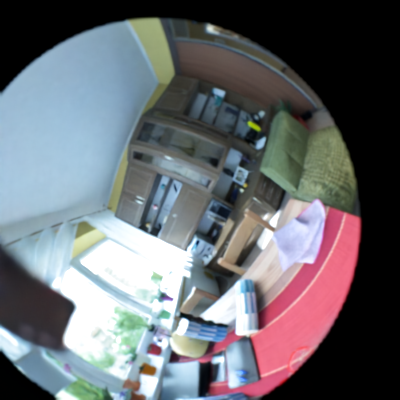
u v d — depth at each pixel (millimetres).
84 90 546
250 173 1129
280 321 131
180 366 270
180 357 396
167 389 174
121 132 1500
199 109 1309
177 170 1703
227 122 1262
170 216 1554
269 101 562
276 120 461
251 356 119
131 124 1577
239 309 270
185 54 444
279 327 120
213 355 245
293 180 520
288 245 225
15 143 311
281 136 460
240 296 305
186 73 826
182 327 339
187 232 1552
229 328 303
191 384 144
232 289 455
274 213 992
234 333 261
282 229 283
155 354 471
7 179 377
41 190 793
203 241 1487
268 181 885
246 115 1004
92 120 922
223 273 1418
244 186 1147
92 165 1364
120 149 1734
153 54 540
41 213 886
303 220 194
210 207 1465
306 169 385
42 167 696
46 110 391
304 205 199
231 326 293
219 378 122
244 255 1300
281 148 500
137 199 1607
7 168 340
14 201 515
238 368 113
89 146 1134
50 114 454
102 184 1782
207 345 297
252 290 294
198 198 1405
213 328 316
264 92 482
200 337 296
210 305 1100
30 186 647
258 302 261
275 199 900
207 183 1641
